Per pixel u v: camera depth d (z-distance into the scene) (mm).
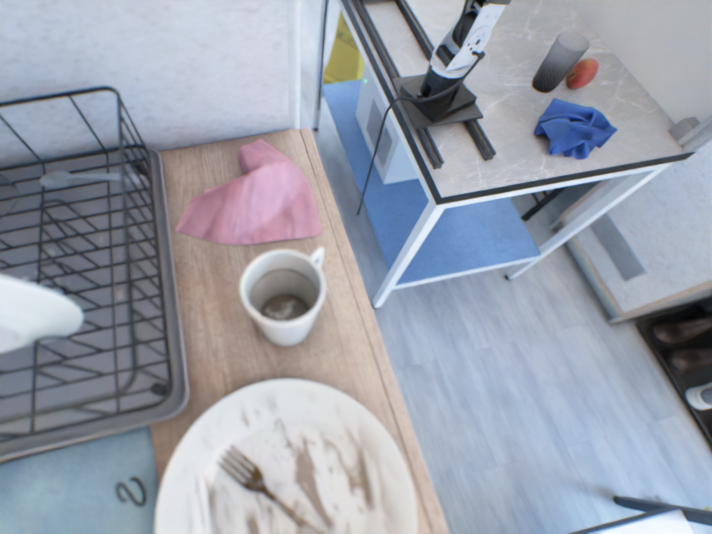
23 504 324
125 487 296
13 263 419
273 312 395
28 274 413
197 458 327
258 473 326
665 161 805
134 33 356
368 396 368
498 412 1266
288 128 514
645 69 860
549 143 796
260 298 374
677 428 1253
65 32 341
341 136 1457
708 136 746
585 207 1368
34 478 333
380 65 890
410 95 794
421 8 986
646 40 845
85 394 362
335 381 373
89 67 375
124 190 321
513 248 1261
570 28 962
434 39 934
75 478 333
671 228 1101
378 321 1393
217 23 366
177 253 430
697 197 1020
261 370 377
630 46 880
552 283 1467
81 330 388
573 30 958
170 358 345
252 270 320
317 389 348
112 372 346
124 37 357
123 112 431
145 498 322
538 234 1559
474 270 1247
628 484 1182
